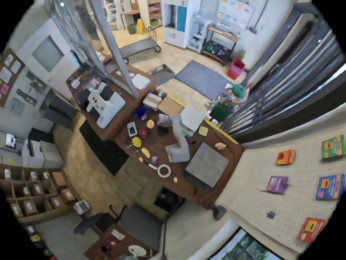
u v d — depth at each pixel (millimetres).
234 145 899
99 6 168
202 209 780
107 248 442
